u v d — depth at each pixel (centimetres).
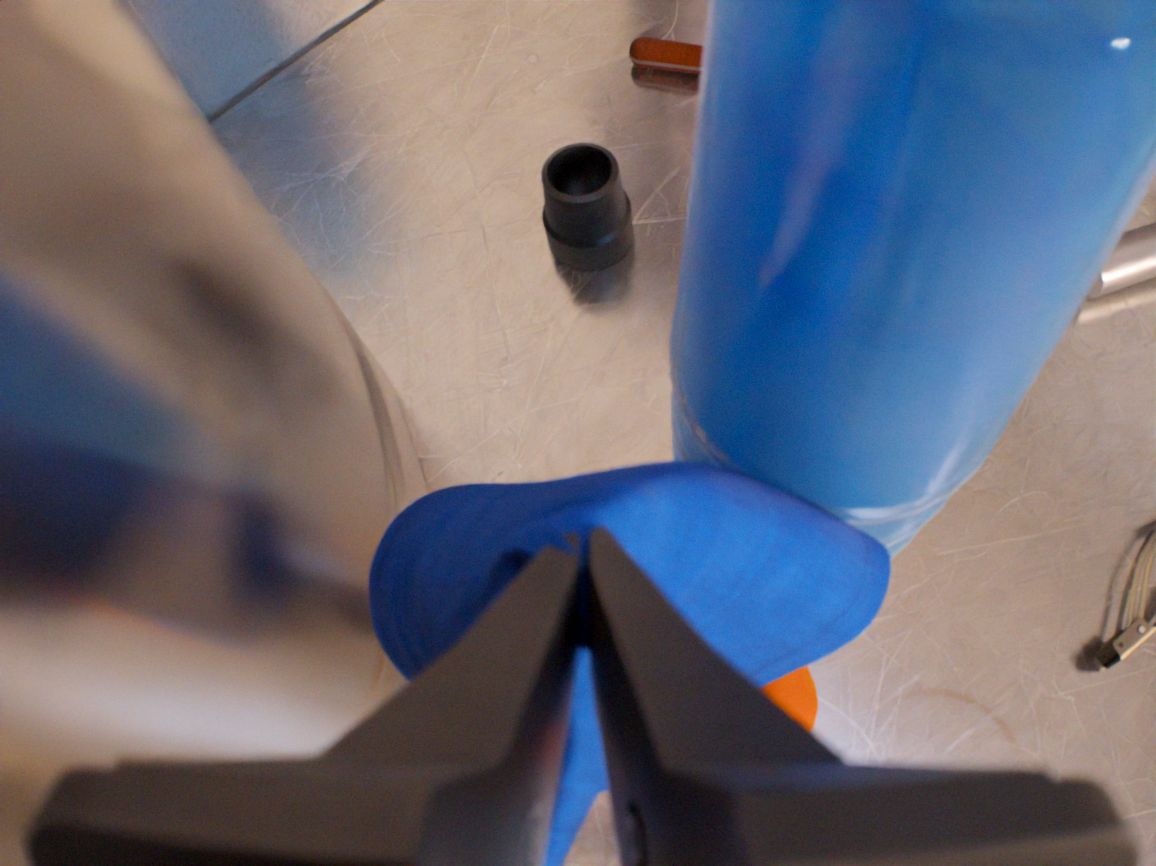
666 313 35.4
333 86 42.3
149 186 14.7
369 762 6.6
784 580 17.4
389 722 7.6
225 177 20.3
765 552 16.6
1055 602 29.7
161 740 15.4
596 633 10.8
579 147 33.6
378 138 40.5
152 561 14.3
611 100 40.0
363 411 27.5
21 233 10.6
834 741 28.8
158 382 14.4
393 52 42.7
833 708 29.2
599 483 14.2
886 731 28.7
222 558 16.7
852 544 19.0
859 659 29.7
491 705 7.9
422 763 6.8
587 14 42.4
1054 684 28.6
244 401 17.9
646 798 8.0
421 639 18.1
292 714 20.8
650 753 7.6
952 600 30.1
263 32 41.7
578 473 33.2
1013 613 29.7
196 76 40.7
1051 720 28.1
